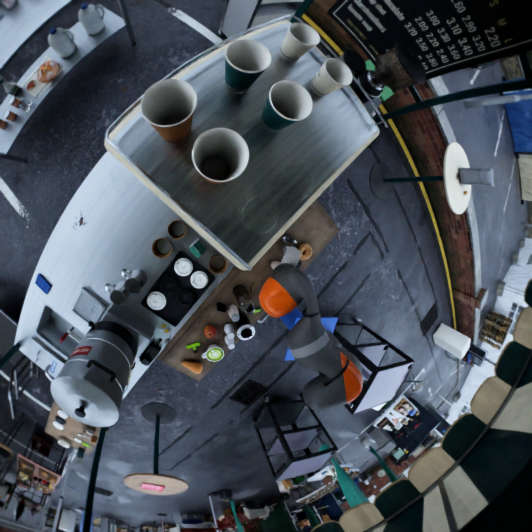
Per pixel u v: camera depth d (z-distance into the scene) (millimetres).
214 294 1005
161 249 860
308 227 1065
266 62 280
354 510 523
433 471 457
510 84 204
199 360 1087
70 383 401
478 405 502
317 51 365
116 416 483
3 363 480
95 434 956
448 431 537
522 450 141
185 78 312
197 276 936
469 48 228
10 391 655
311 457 1725
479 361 3654
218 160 395
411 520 289
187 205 407
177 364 1048
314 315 612
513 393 390
